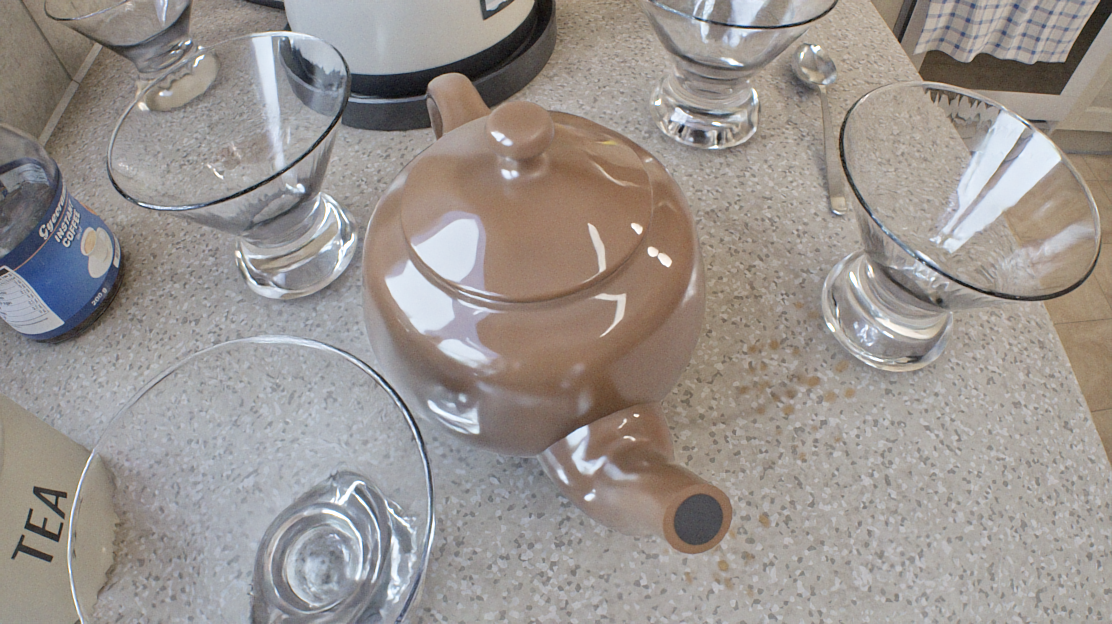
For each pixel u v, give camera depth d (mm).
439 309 186
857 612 221
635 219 187
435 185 191
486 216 180
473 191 184
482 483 256
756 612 225
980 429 256
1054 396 262
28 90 370
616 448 199
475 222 180
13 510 186
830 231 316
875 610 221
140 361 291
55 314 278
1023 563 224
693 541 148
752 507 246
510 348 181
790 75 383
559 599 231
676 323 198
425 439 267
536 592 233
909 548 232
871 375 273
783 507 245
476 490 254
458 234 182
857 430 260
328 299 306
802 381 273
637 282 188
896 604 222
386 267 197
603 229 182
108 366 290
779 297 297
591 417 198
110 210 347
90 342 298
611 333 184
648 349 192
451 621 228
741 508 246
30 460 201
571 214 180
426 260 184
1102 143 1562
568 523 246
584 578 235
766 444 259
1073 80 1267
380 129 364
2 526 180
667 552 238
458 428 206
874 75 383
